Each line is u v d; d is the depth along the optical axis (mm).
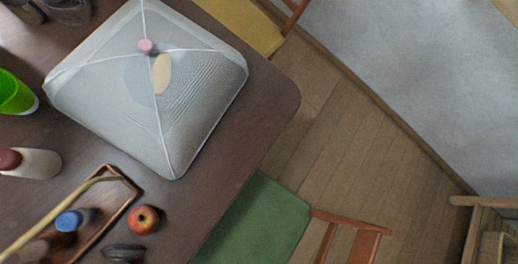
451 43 1095
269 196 849
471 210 1869
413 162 1753
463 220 1811
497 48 998
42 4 495
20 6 433
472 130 1409
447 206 1782
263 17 1023
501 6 788
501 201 1461
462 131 1463
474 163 1610
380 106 1750
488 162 1527
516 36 931
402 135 1774
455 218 1784
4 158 333
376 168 1619
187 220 499
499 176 1566
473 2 922
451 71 1205
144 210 430
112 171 447
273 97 633
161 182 500
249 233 795
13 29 466
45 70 468
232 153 565
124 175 478
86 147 464
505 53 995
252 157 579
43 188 423
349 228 1449
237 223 790
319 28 1519
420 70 1318
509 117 1206
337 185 1488
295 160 1434
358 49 1473
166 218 486
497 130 1306
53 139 446
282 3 1519
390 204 1594
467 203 1664
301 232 864
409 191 1677
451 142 1593
